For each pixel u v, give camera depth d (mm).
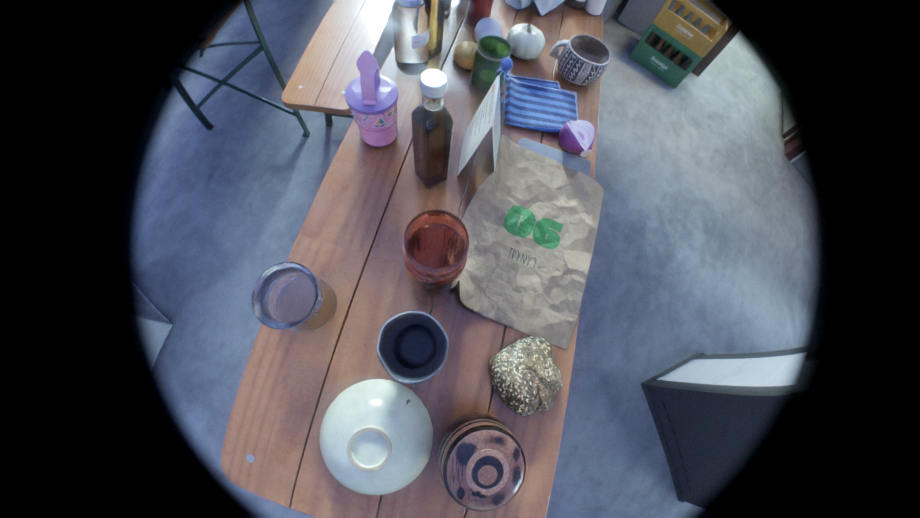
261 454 377
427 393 441
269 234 1223
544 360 451
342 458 354
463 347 469
